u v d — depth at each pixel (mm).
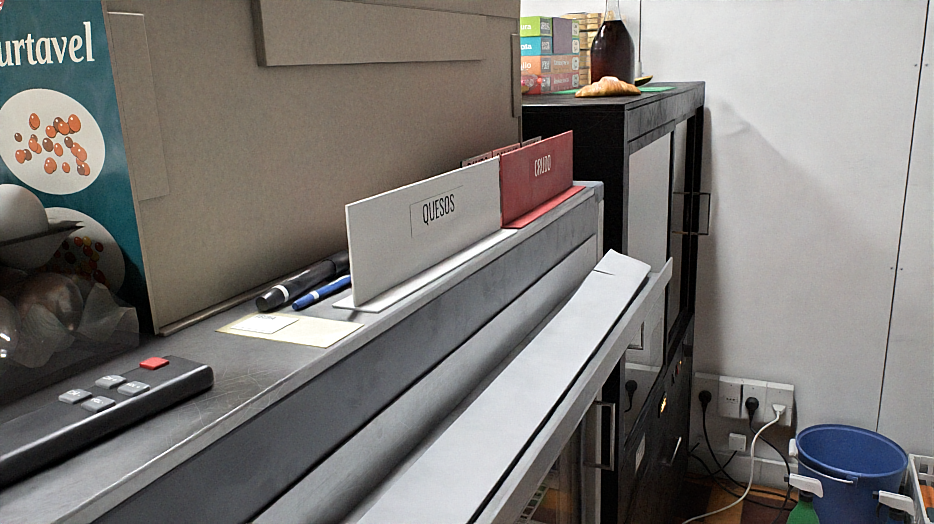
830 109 1992
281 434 467
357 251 588
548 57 1651
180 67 554
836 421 2198
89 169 529
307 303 606
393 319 587
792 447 2097
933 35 1852
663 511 1949
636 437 1504
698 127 2077
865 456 2146
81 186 538
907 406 2102
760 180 2113
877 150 1970
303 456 490
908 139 1934
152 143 530
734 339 2263
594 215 1136
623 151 1200
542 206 975
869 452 2135
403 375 610
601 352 820
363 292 600
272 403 457
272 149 657
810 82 1995
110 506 351
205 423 412
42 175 553
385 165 836
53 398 452
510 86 1166
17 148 557
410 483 563
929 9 1841
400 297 614
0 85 546
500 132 1143
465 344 713
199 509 406
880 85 1929
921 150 1926
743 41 2039
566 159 1089
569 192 1071
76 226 532
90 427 388
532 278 891
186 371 445
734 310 2240
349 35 733
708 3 2051
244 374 477
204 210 588
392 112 841
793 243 2120
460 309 704
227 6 593
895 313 2052
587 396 690
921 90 1892
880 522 1974
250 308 610
